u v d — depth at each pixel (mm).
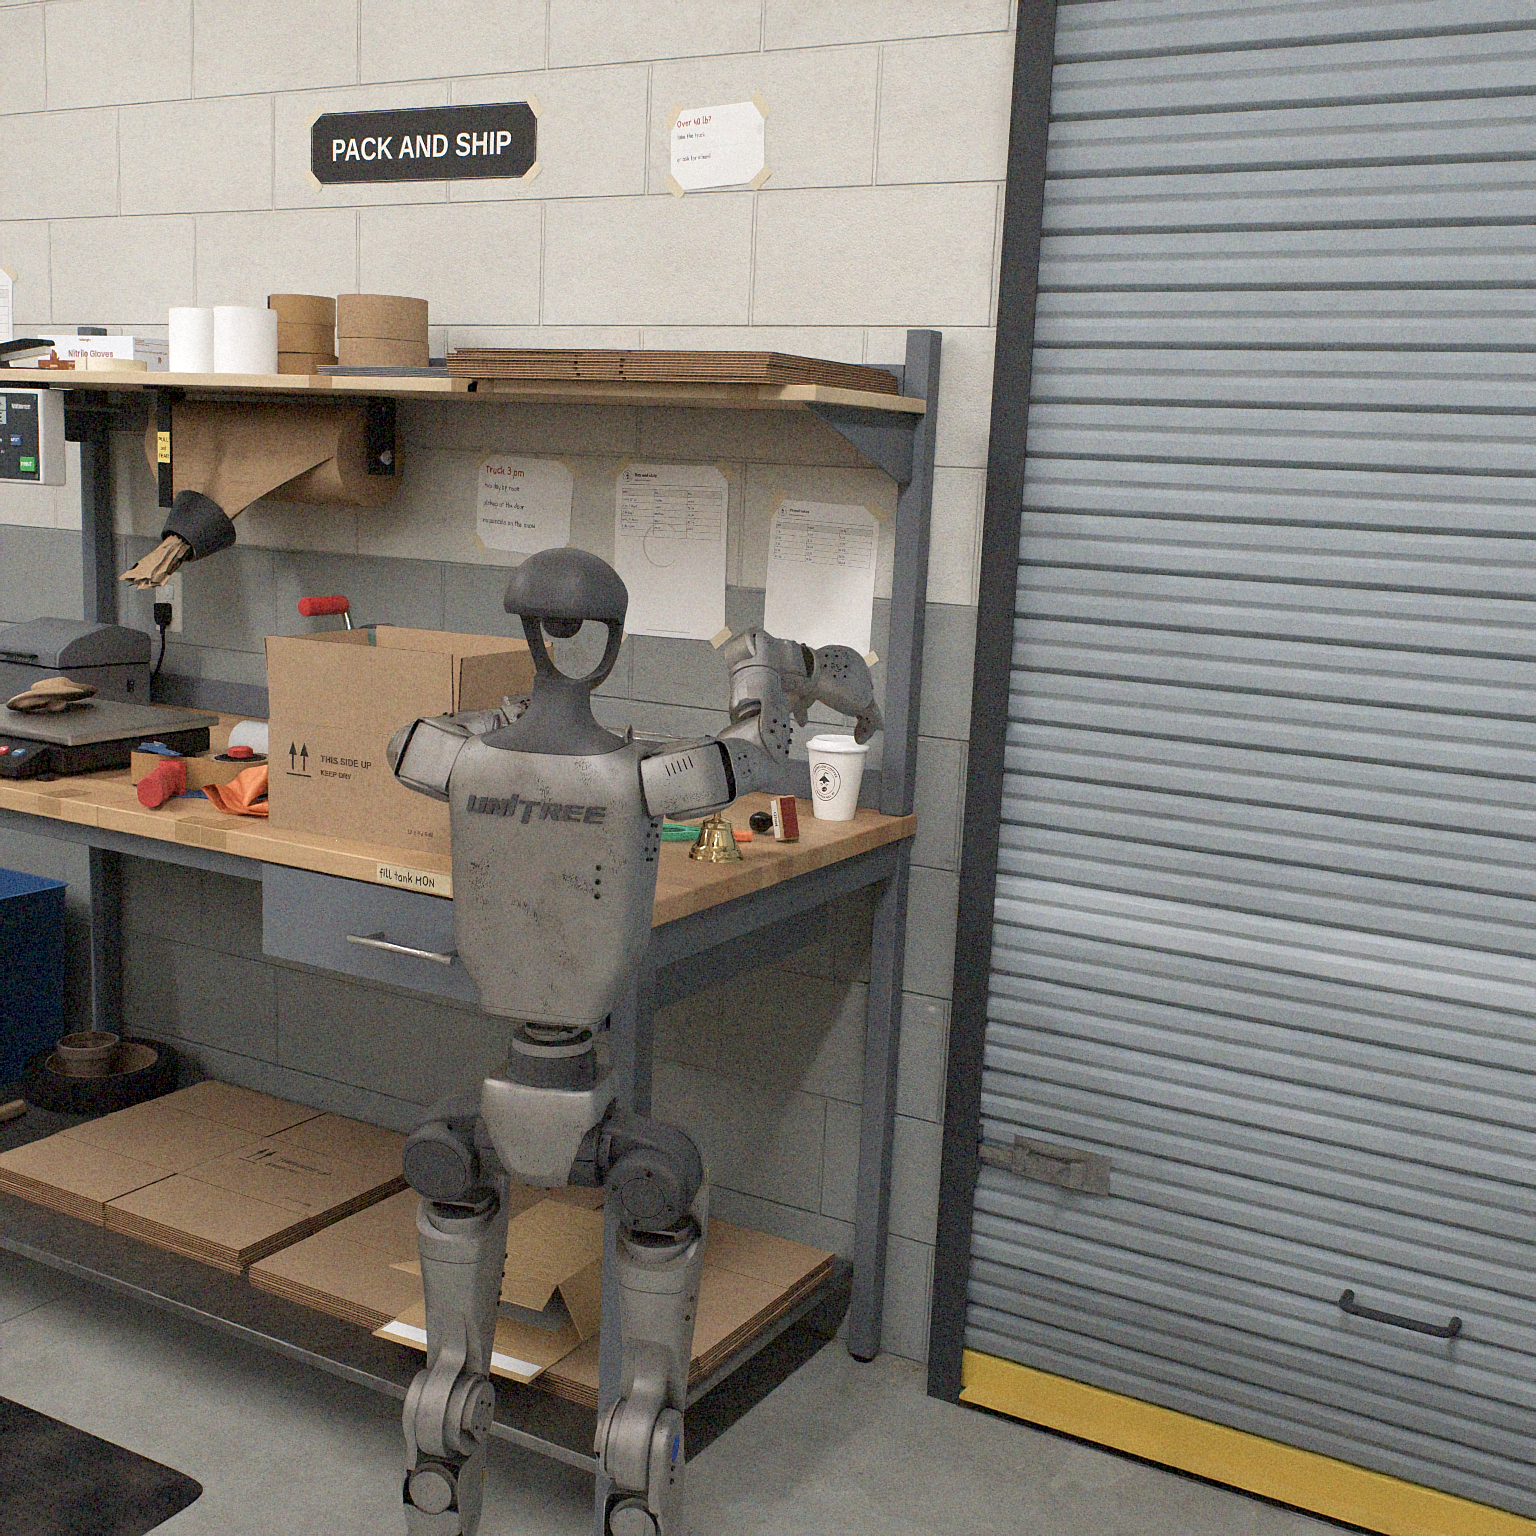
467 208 3029
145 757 2641
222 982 3577
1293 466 2361
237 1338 2863
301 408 3029
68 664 3227
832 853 2507
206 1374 2748
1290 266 2322
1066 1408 2697
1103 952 2575
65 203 3509
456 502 3123
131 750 2654
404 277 3115
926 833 2752
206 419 3103
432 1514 1995
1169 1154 2565
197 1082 3544
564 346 2967
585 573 1774
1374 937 2387
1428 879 2337
